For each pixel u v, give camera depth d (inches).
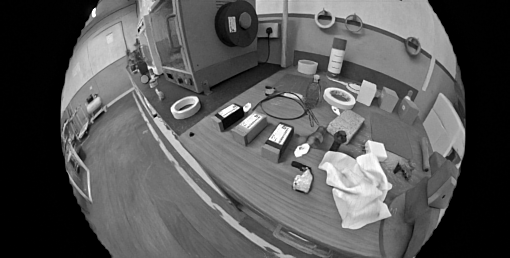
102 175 31.14
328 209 6.75
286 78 21.98
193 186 36.97
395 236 3.40
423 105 15.38
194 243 23.42
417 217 2.80
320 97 16.95
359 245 4.45
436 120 11.00
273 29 26.69
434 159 3.56
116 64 81.03
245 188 8.19
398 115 13.94
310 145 10.64
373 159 7.00
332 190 7.41
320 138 10.04
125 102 87.85
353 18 17.23
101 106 74.45
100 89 71.42
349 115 12.22
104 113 76.40
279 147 9.22
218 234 26.43
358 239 4.78
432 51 8.60
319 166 9.00
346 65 22.23
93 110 63.68
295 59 28.07
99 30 39.23
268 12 25.96
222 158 10.07
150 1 48.29
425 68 11.91
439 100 10.21
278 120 13.56
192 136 11.94
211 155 10.28
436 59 8.51
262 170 9.26
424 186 3.57
